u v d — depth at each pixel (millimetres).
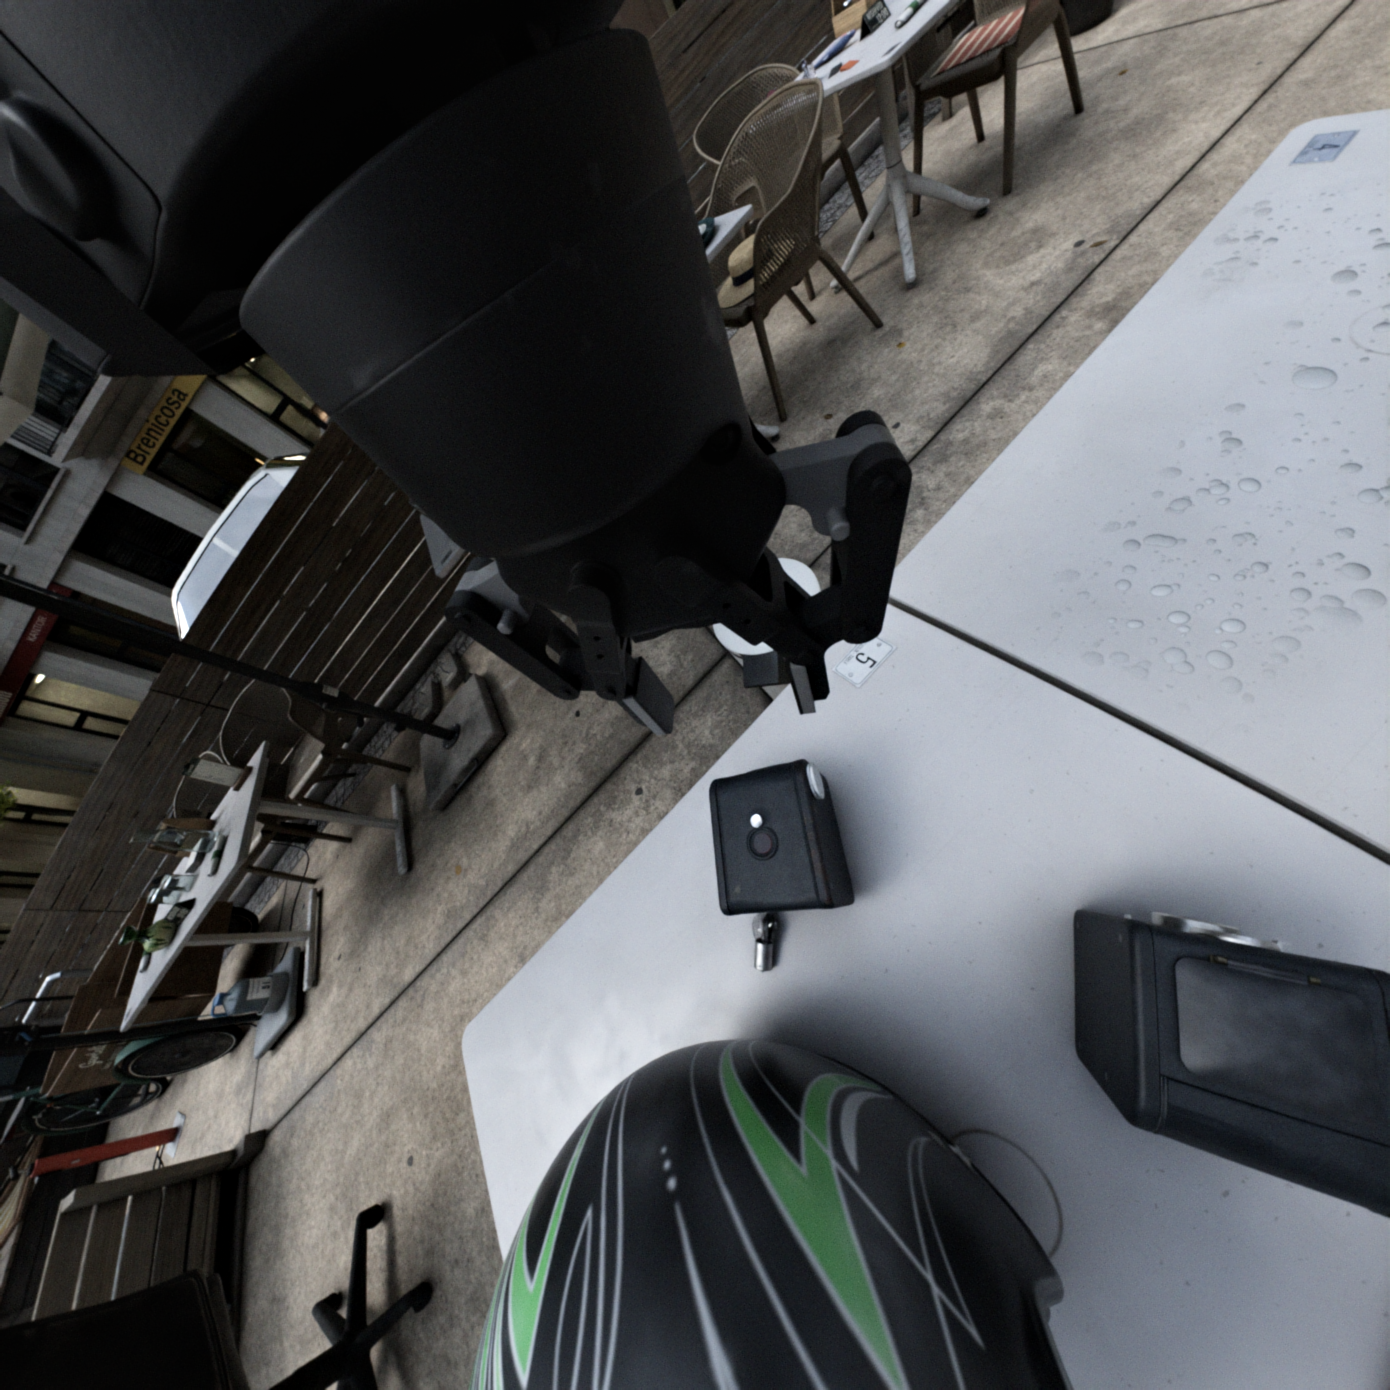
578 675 158
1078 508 347
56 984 2615
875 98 2266
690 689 1471
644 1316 117
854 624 119
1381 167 301
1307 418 278
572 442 58
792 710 423
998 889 281
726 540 98
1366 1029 125
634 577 110
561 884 1439
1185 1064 147
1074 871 263
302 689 1586
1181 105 1296
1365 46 994
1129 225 1230
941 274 1626
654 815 1342
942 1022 269
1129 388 361
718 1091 187
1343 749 215
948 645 364
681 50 1757
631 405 58
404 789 2359
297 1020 2045
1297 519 263
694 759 1344
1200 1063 144
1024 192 1557
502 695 2164
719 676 1423
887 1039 281
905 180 1571
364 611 2462
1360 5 1048
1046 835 278
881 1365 103
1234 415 306
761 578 126
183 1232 1519
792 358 1959
